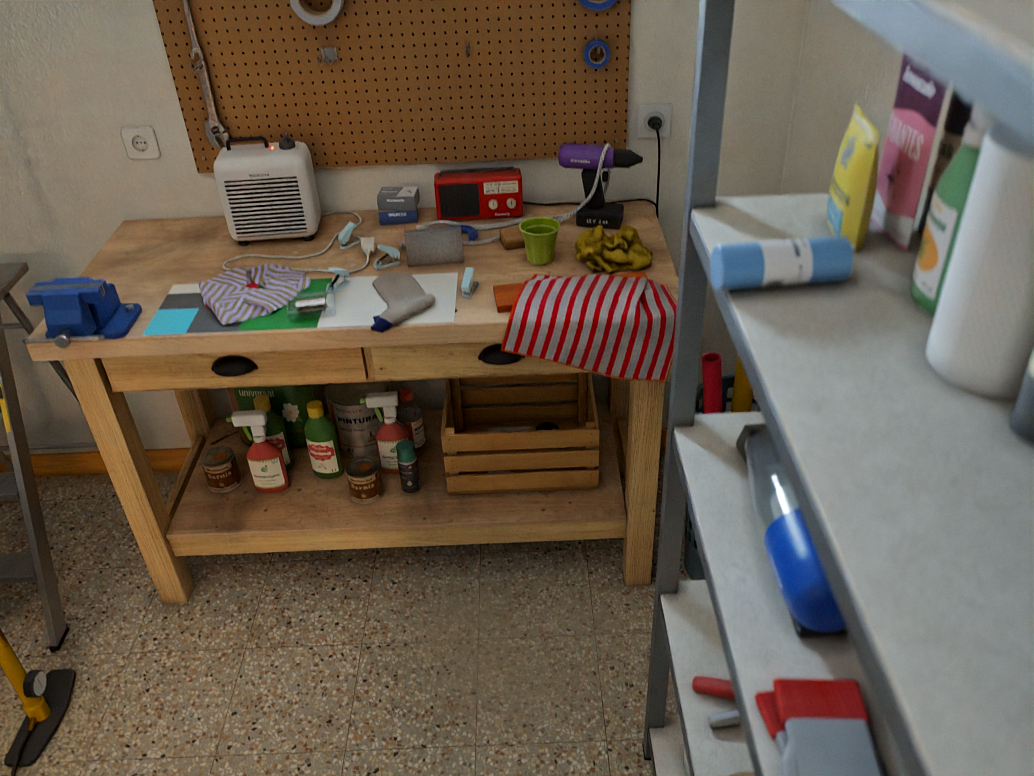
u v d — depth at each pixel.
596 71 2.125
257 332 1.842
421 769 1.973
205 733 2.067
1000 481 0.736
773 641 1.072
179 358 1.941
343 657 2.229
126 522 2.661
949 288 0.829
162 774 1.987
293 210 2.117
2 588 2.462
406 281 1.976
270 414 2.346
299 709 2.110
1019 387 0.819
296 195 2.099
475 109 2.173
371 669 2.196
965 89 0.456
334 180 2.297
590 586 2.388
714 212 1.183
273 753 2.019
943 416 0.810
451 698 2.120
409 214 2.230
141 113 2.185
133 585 2.453
